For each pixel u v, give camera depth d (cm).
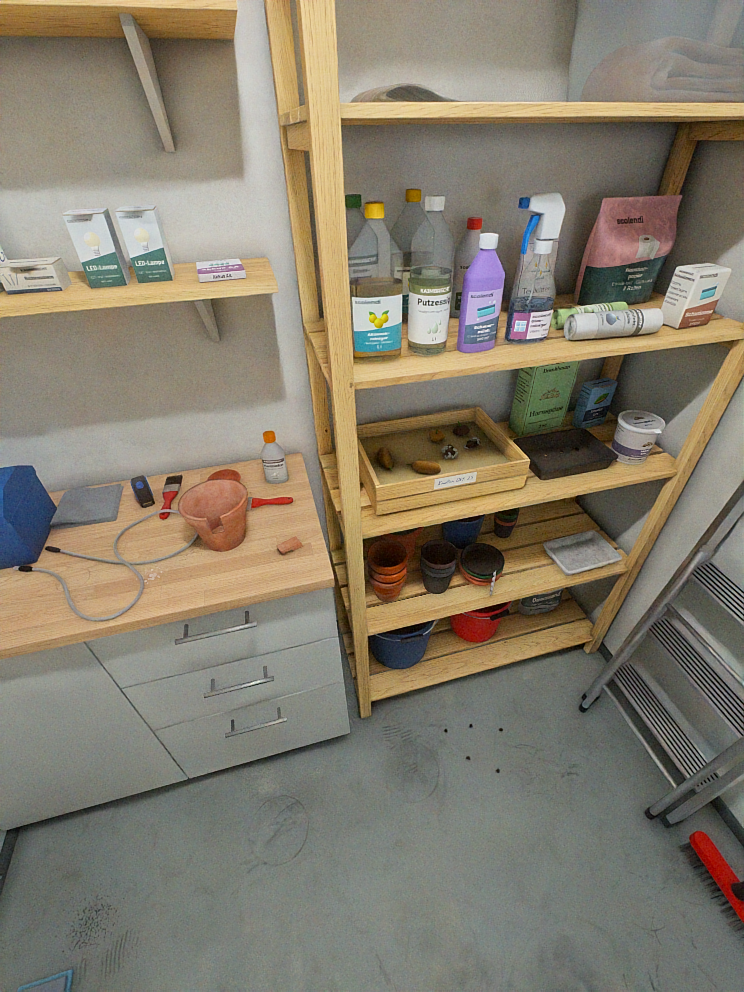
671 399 127.5
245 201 92.6
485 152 98.6
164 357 107.0
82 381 105.4
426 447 124.6
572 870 126.8
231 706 120.2
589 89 84.1
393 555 136.4
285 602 100.1
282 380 118.2
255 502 112.8
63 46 73.2
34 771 114.5
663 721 134.9
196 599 91.0
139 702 108.4
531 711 162.1
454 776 146.0
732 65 76.0
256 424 124.0
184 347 106.8
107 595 92.1
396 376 82.6
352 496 96.0
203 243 95.1
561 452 130.7
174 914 120.7
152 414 114.6
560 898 122.1
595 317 92.5
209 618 96.8
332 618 108.3
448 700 165.7
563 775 145.7
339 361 76.8
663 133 105.7
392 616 135.1
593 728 157.1
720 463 116.7
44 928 118.8
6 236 85.9
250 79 81.6
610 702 164.1
